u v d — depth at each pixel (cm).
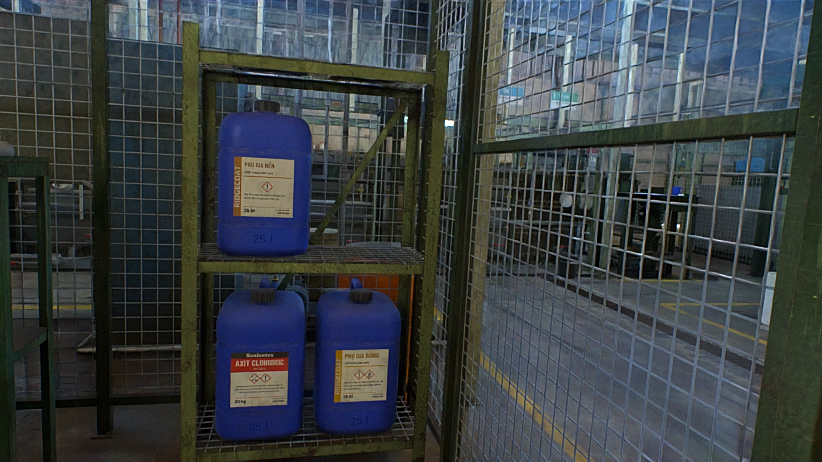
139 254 260.9
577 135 91.5
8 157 123.9
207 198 173.1
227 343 151.0
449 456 155.8
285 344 154.2
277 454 155.3
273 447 155.7
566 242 584.0
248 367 152.1
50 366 149.4
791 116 52.5
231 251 148.1
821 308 47.6
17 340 137.8
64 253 474.4
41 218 146.1
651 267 577.9
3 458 128.1
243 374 152.1
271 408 155.2
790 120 52.6
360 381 160.4
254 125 144.6
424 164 190.7
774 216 55.2
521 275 515.7
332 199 519.6
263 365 153.0
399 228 284.6
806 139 51.0
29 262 291.0
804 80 51.3
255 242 148.1
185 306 143.7
